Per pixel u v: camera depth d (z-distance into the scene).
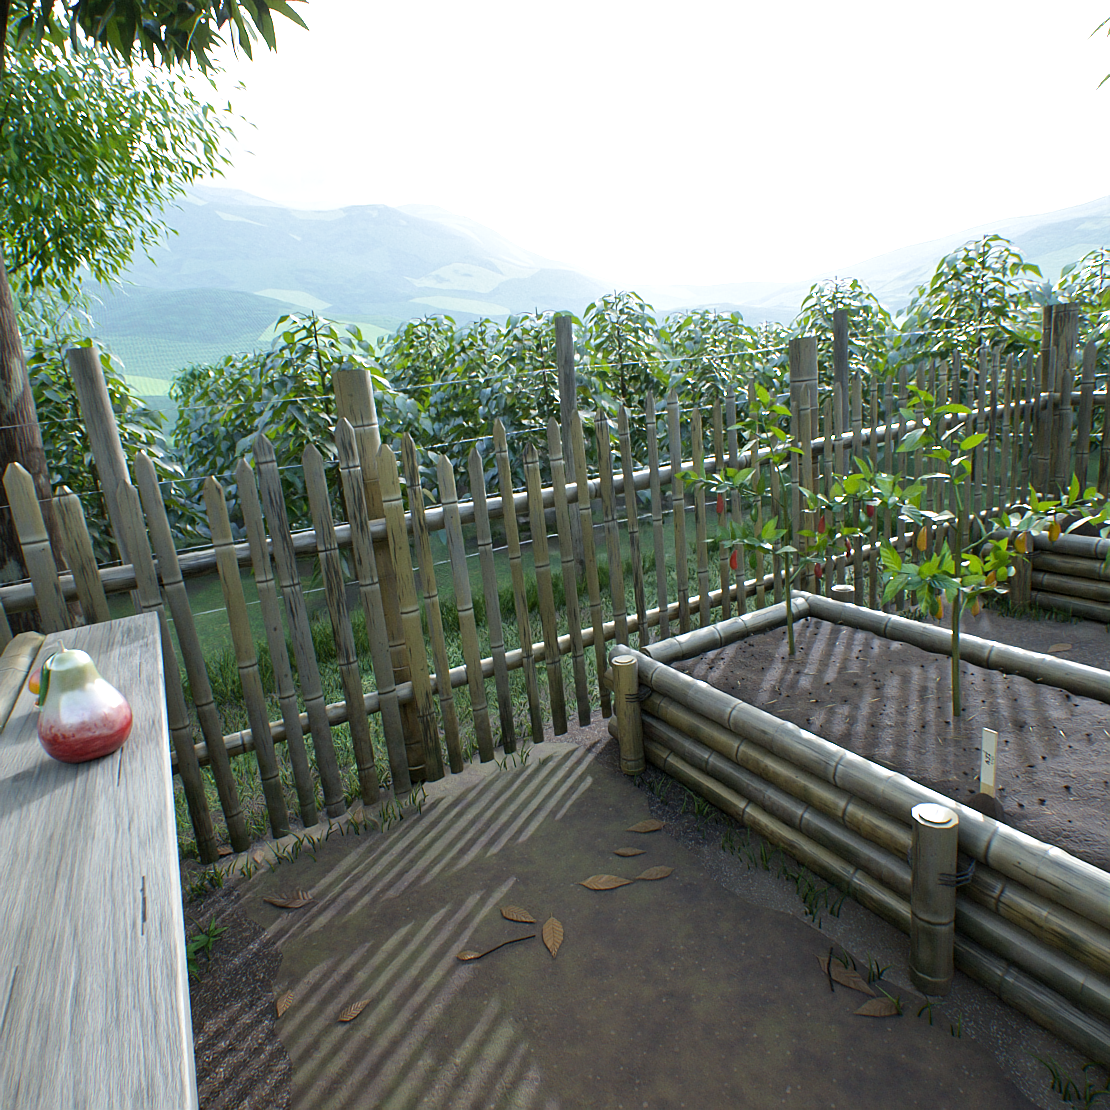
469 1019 1.316
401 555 1.908
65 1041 0.475
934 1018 1.224
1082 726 1.526
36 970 0.541
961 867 1.242
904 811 1.311
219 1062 1.286
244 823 1.831
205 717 1.737
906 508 1.460
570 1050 1.234
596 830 1.818
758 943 1.416
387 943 1.519
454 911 1.590
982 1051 1.160
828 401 2.581
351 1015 1.347
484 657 3.024
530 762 2.174
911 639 2.064
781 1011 1.265
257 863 1.834
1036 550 2.886
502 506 2.049
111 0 2.713
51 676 0.840
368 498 1.924
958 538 1.523
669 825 1.811
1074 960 1.118
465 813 1.950
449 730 2.061
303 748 1.869
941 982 1.249
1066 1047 1.152
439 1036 1.288
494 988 1.377
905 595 3.207
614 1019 1.284
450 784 2.102
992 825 1.199
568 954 1.439
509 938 1.497
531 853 1.757
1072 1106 1.053
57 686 0.841
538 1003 1.334
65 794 0.796
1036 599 2.901
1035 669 1.777
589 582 2.216
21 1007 0.507
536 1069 1.207
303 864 1.808
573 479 3.736
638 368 6.269
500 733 2.282
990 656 1.873
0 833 0.732
